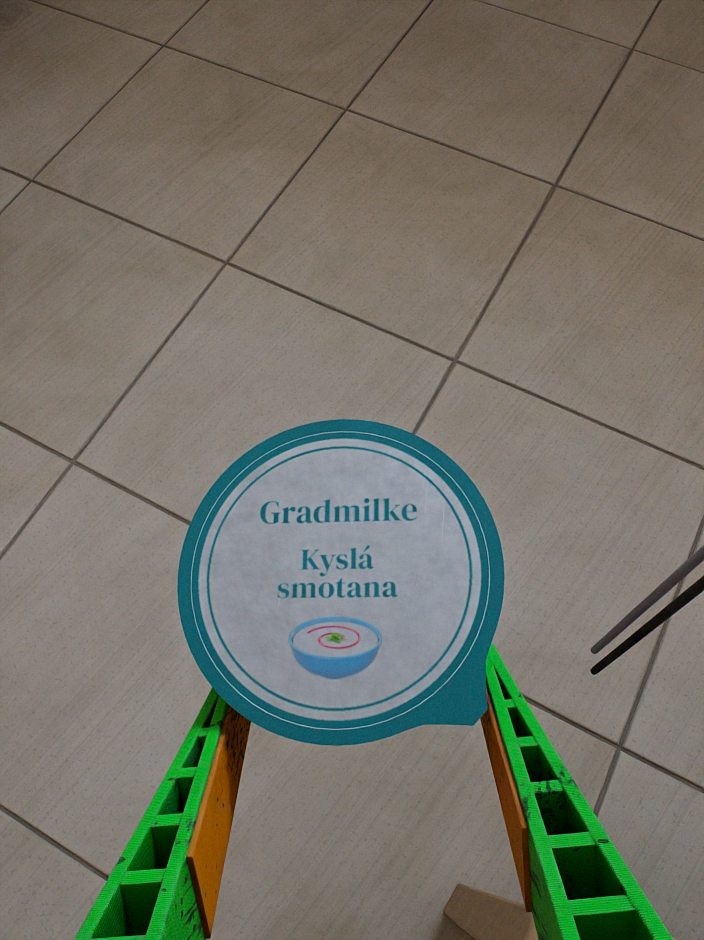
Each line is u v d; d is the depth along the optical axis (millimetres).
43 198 1106
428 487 168
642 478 895
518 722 154
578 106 1172
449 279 1028
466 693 153
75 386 964
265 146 1144
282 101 1186
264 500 172
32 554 866
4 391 962
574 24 1259
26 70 1231
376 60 1225
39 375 972
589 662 804
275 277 1034
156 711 789
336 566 165
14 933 702
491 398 946
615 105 1172
